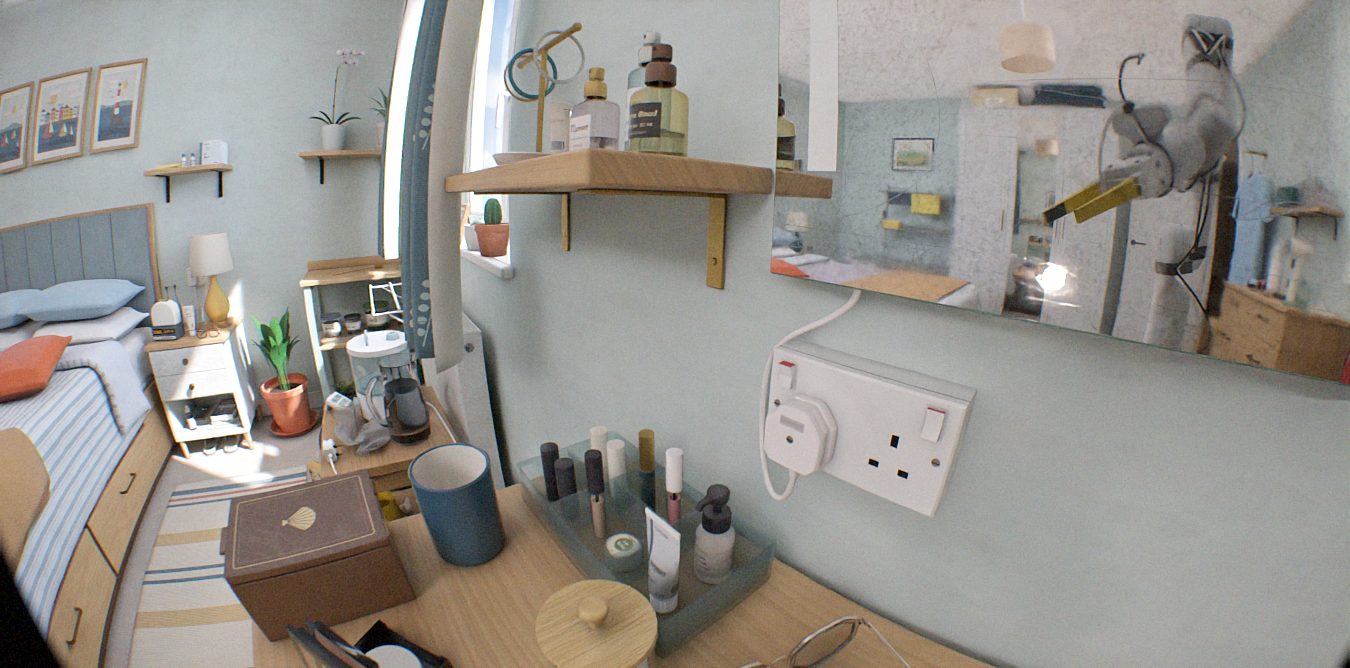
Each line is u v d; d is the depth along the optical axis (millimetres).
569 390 668
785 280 342
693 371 435
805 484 341
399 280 1954
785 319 346
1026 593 196
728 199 379
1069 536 181
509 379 917
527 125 708
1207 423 122
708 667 231
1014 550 209
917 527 265
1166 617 111
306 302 1375
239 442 1158
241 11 1059
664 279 455
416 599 246
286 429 1340
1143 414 155
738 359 388
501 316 904
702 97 390
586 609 185
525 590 288
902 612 270
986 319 230
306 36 1360
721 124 376
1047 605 183
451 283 556
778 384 308
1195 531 114
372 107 1705
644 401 508
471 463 352
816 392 289
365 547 219
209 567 529
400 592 236
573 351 638
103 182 653
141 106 763
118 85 613
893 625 256
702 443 436
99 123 567
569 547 350
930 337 258
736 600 299
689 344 436
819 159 270
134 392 615
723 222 378
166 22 745
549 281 678
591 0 527
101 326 554
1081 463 182
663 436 487
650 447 387
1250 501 88
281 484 1039
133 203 819
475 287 1064
